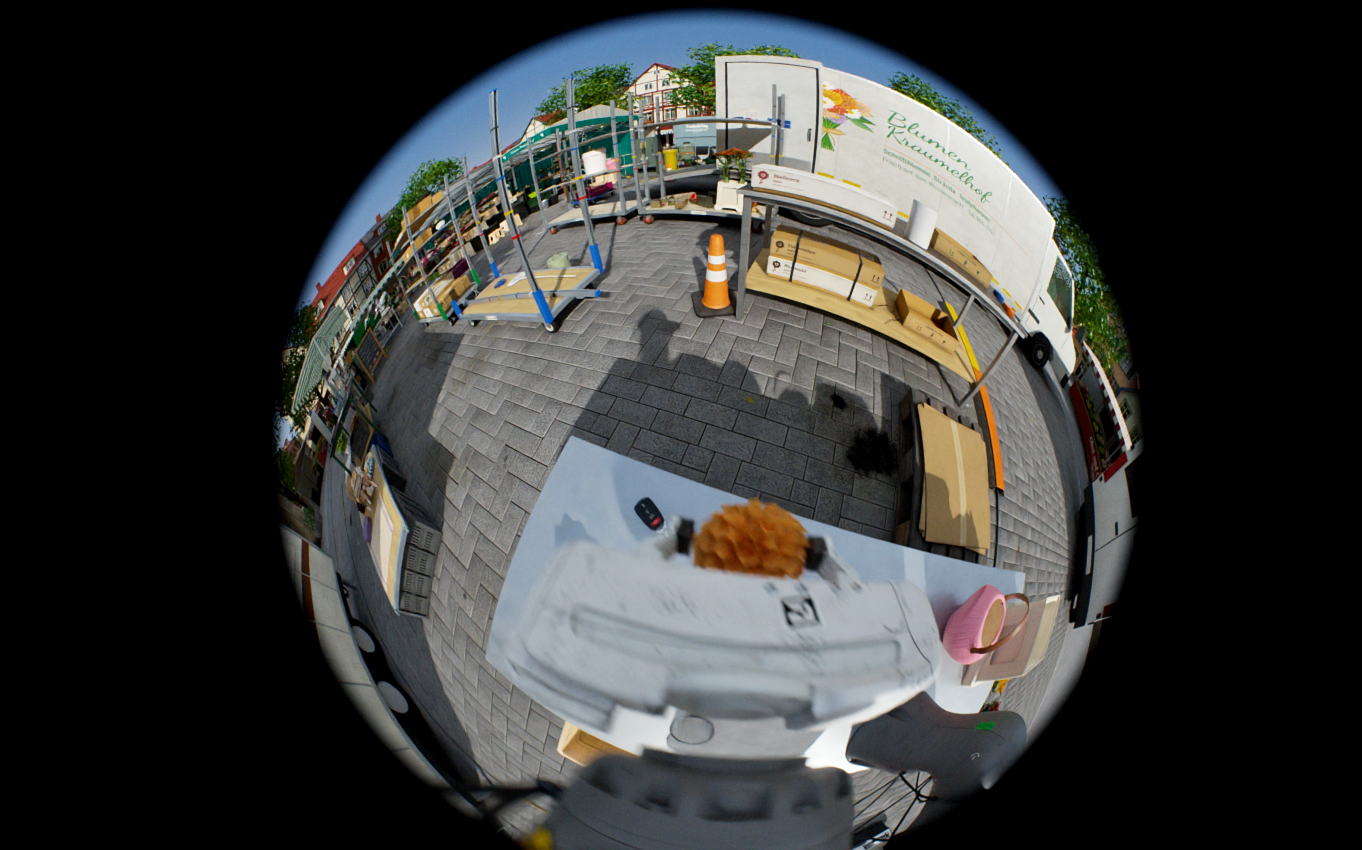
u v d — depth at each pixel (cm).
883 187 146.4
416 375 155.3
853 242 229.2
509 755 35.0
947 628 34.8
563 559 12.2
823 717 6.1
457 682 55.2
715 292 145.1
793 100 72.6
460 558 91.1
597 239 224.9
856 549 48.1
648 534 50.4
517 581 44.9
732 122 121.2
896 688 5.7
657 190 336.1
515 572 45.7
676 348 141.6
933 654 6.6
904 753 12.0
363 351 121.6
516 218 327.4
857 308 128.4
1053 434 121.4
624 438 118.7
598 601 10.5
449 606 78.1
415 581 68.1
